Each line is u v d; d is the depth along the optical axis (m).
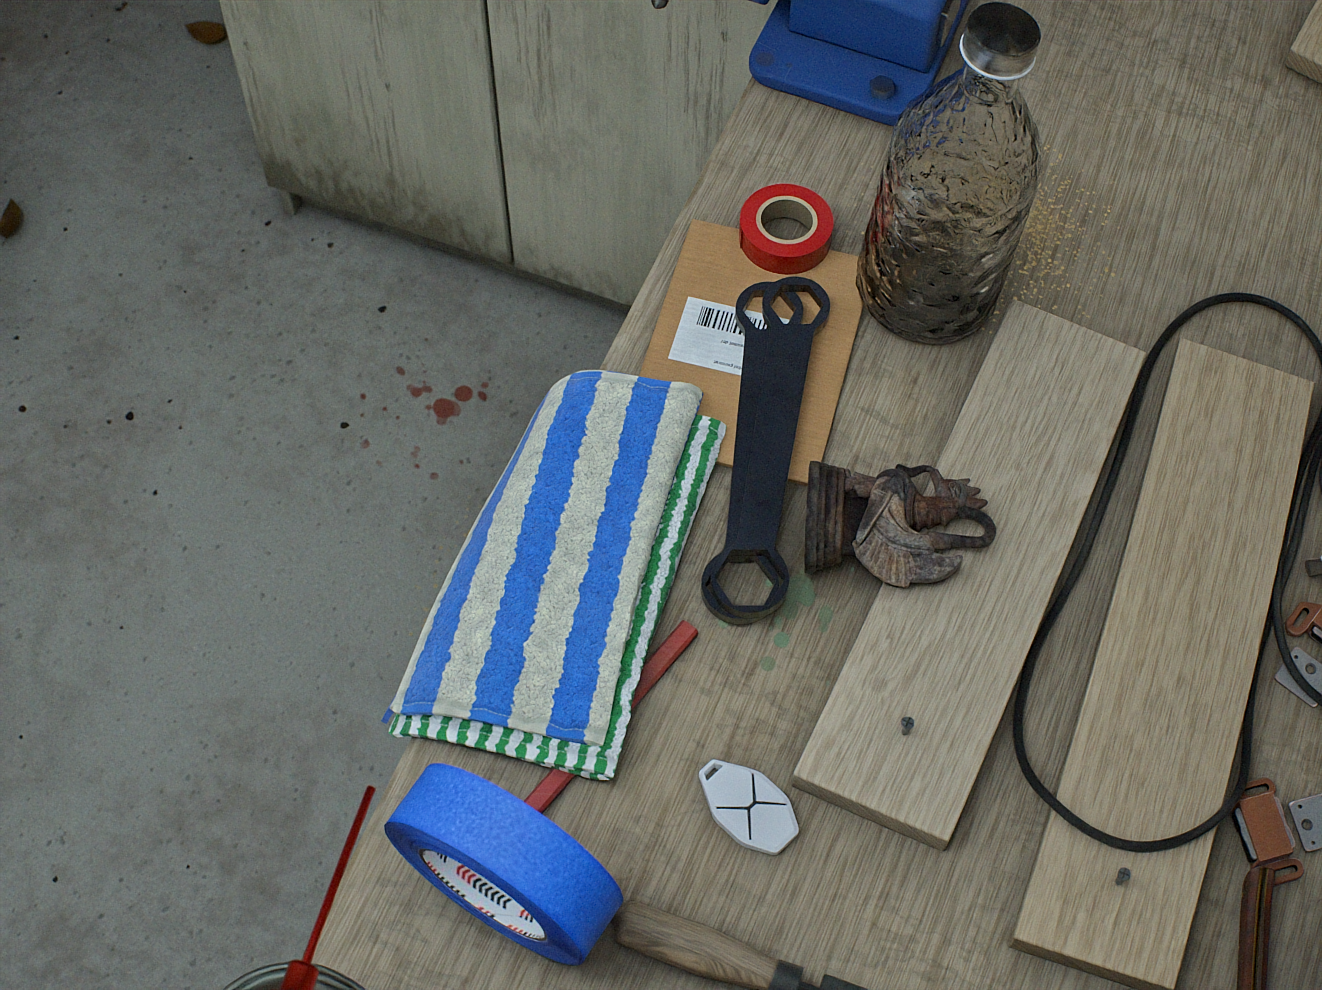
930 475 1.084
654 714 1.043
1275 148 1.253
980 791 1.018
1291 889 0.985
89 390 2.220
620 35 1.772
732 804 1.005
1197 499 1.088
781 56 1.273
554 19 1.790
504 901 0.963
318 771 1.973
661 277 1.194
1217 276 1.196
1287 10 1.324
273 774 1.971
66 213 2.361
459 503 2.138
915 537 1.059
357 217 2.334
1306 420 1.116
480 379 2.223
